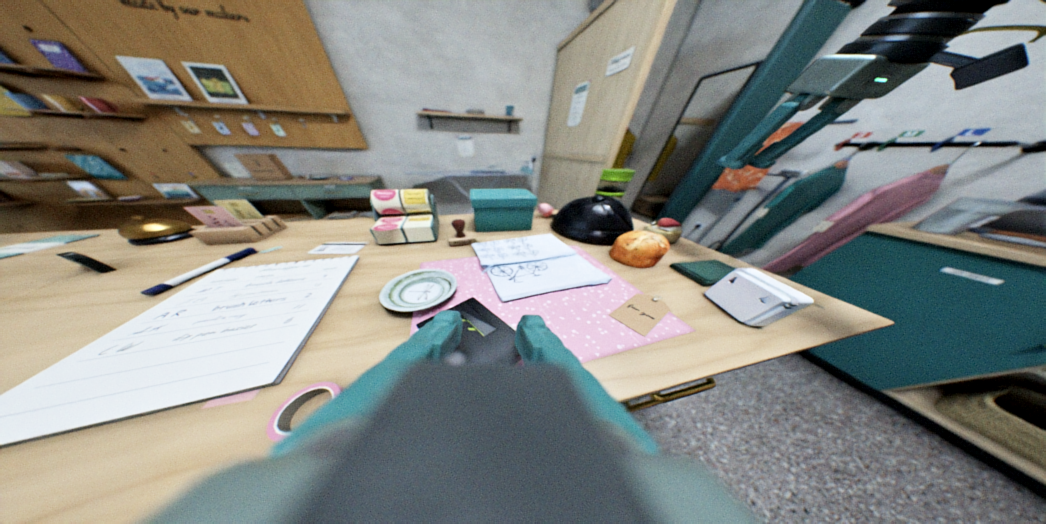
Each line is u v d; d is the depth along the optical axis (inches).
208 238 14.88
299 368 7.15
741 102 47.76
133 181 61.61
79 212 64.13
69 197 61.10
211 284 10.76
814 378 36.80
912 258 28.35
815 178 38.32
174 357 7.12
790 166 49.93
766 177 54.08
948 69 32.90
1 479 4.68
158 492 4.57
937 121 34.21
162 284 10.49
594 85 50.00
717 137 53.04
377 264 13.44
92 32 43.20
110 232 16.91
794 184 38.69
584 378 3.05
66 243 15.00
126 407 5.77
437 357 3.82
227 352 7.34
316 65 53.03
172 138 56.90
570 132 63.03
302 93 56.07
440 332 4.32
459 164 80.10
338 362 7.38
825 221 35.01
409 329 8.77
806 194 41.43
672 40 66.62
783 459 26.90
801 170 44.54
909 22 6.68
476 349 7.05
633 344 8.34
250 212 16.73
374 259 14.02
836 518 22.63
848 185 42.93
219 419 5.79
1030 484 24.80
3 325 8.45
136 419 5.74
